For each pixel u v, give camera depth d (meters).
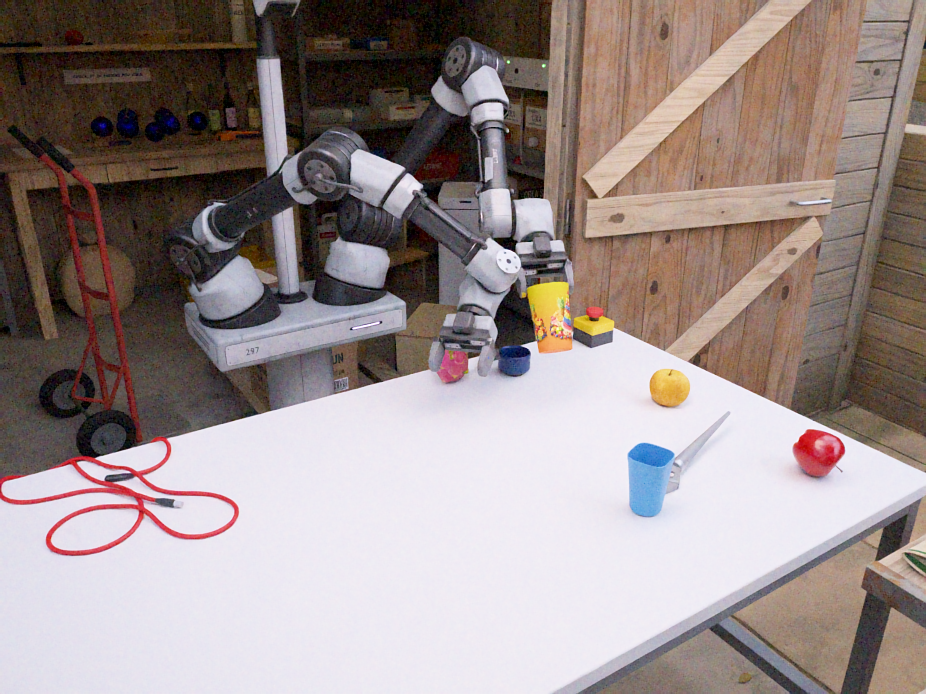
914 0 2.540
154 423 3.036
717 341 2.354
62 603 1.031
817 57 2.099
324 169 1.419
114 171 3.716
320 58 4.171
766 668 1.678
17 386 3.343
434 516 1.211
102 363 2.865
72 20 3.916
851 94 2.540
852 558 2.321
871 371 3.135
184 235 1.679
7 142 3.946
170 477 1.308
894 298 2.993
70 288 3.969
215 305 1.761
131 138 4.126
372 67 4.821
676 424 1.483
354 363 2.962
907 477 1.318
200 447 1.397
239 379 3.150
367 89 4.852
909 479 1.312
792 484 1.297
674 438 1.434
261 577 1.080
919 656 1.971
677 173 2.086
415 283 4.473
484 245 1.431
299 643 0.968
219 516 1.208
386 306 1.932
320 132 4.308
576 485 1.291
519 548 1.140
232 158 3.991
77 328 3.947
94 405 3.187
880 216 2.850
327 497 1.257
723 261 2.249
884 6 2.480
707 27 1.956
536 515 1.215
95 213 2.550
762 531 1.180
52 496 1.243
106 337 3.842
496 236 1.604
